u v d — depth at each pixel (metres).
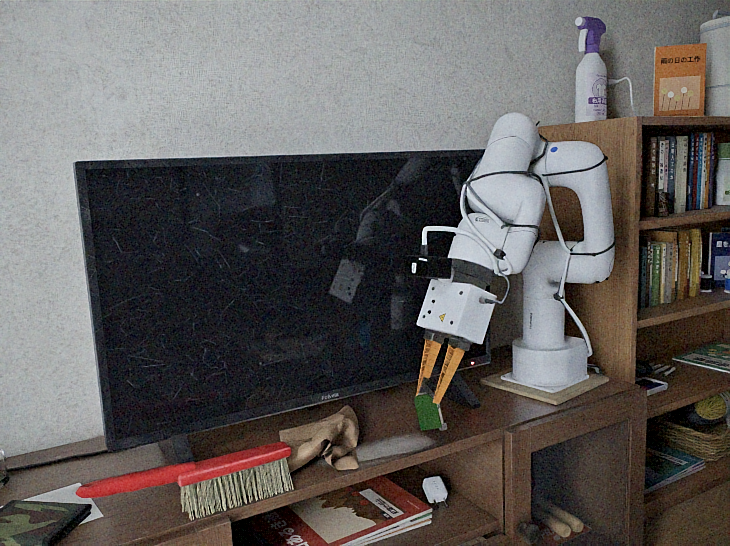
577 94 1.482
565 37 1.588
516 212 1.040
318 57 1.270
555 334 1.264
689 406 1.891
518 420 1.131
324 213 1.071
